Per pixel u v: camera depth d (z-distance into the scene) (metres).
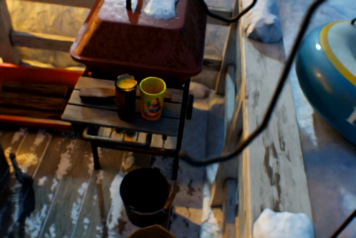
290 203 0.773
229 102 1.848
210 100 2.235
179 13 1.361
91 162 1.886
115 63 1.305
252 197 0.776
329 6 2.280
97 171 1.851
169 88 1.308
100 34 1.297
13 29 2.147
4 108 2.001
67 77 2.208
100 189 1.780
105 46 1.306
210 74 2.295
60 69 2.198
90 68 1.387
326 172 1.337
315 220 1.246
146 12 1.341
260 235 0.691
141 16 1.325
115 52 1.310
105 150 1.947
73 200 1.725
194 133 2.082
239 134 1.326
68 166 1.856
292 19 2.179
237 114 1.259
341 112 1.302
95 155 1.777
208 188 1.789
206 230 1.635
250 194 0.781
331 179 1.309
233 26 1.888
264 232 0.688
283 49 1.168
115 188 1.790
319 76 1.377
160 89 1.173
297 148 0.882
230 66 2.052
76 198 1.734
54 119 2.000
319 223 1.230
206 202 1.738
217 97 2.216
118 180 1.824
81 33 1.416
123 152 1.948
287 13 2.196
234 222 1.388
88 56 1.318
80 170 1.846
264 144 0.883
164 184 1.636
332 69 1.354
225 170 1.492
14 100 2.008
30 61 2.332
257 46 1.167
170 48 1.298
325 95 1.346
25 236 1.579
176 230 1.664
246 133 0.906
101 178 1.823
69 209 1.691
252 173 0.820
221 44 2.232
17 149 1.902
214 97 2.221
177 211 1.732
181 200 1.775
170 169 1.898
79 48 1.322
